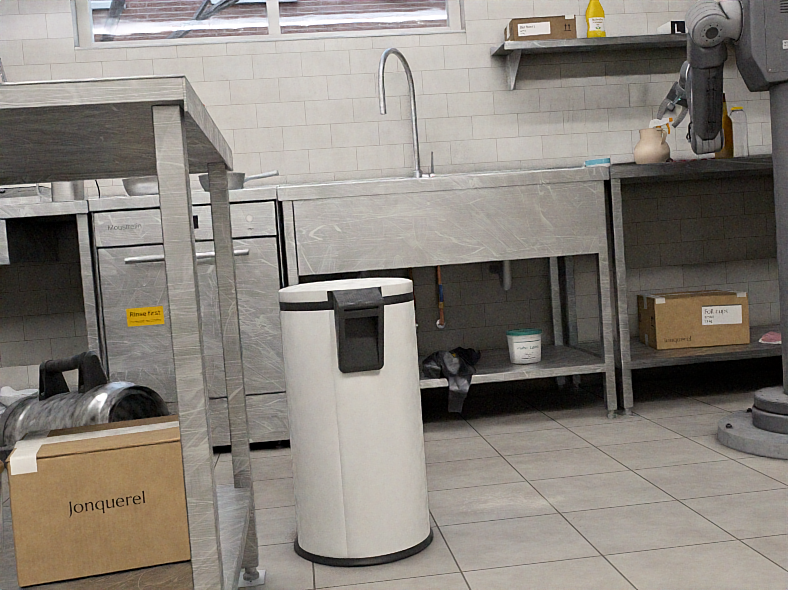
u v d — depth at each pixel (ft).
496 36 12.177
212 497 3.658
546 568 5.829
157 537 4.498
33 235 10.370
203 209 9.620
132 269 9.574
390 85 12.037
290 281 9.808
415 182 9.848
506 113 12.245
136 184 9.903
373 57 11.992
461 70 12.143
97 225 9.496
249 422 9.855
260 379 9.794
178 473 4.515
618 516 6.780
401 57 11.572
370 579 5.861
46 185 11.568
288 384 6.342
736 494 7.113
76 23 11.750
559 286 12.453
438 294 12.056
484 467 8.524
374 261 9.856
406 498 6.230
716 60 8.727
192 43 11.689
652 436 9.289
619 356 10.392
